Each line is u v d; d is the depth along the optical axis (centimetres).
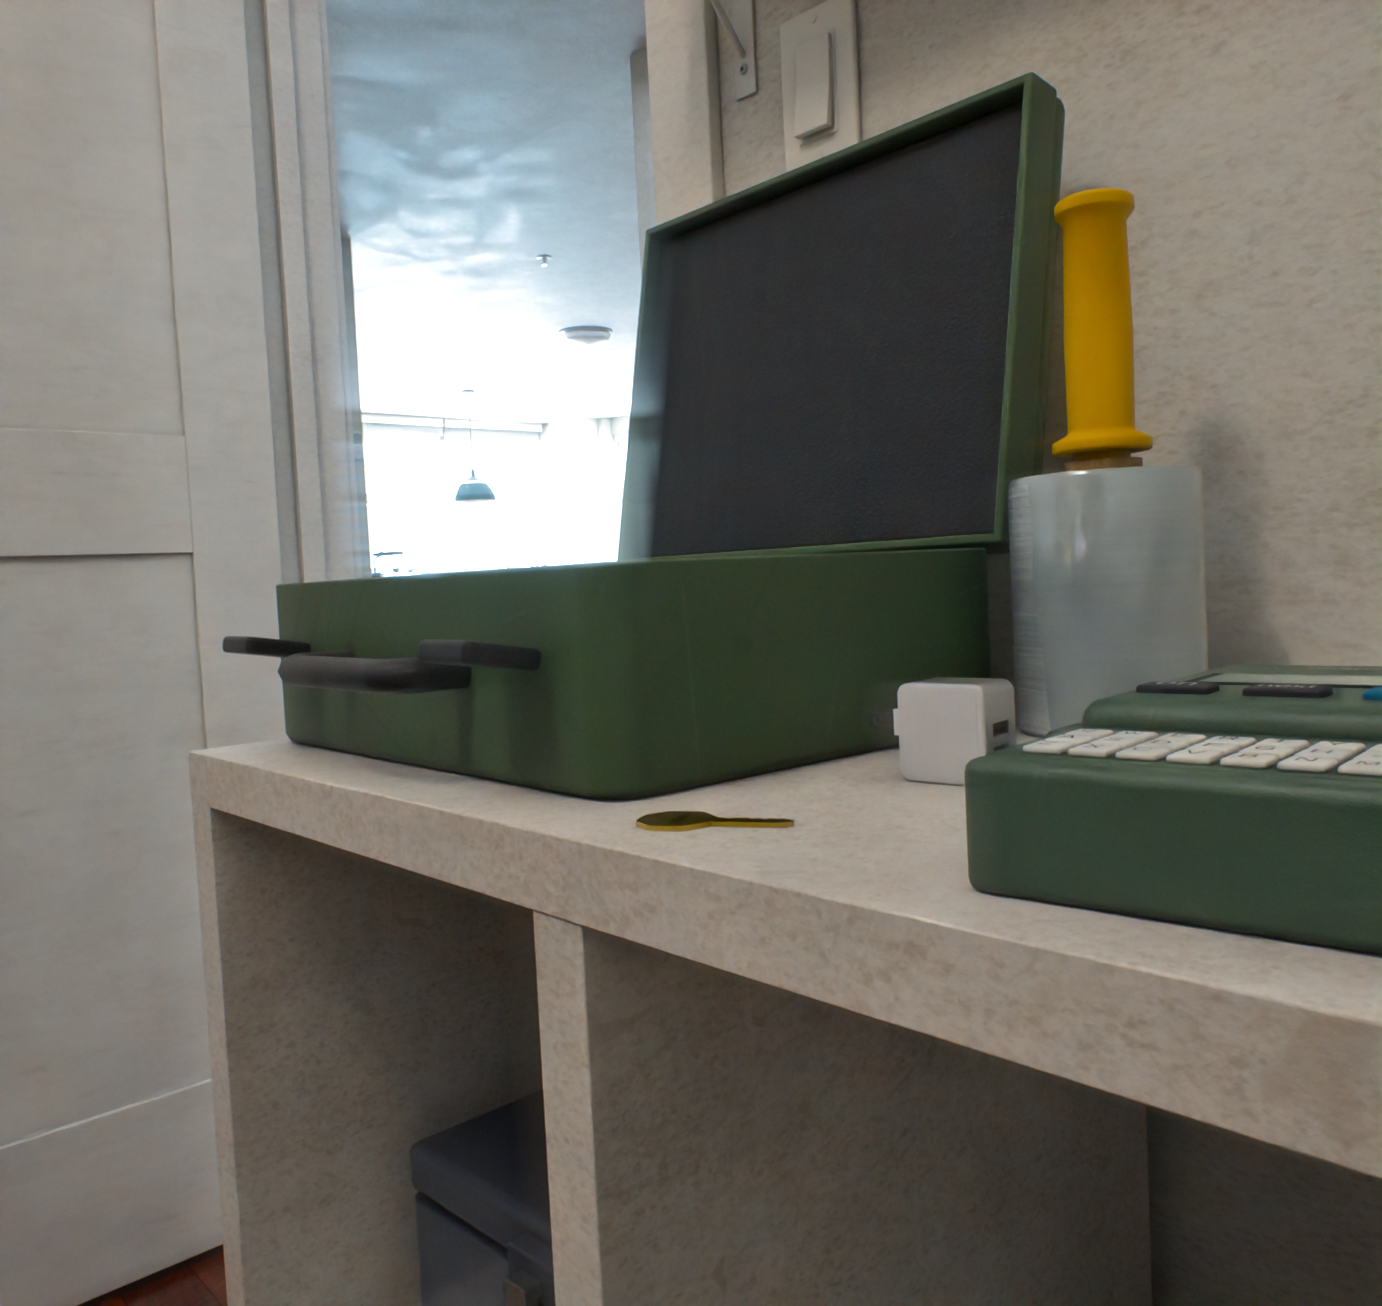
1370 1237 61.7
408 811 48.8
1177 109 65.1
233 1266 68.9
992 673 76.6
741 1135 45.4
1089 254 56.7
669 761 47.1
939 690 46.3
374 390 1013.7
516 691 50.0
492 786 51.3
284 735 159.4
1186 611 55.0
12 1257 137.3
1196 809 26.9
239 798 63.0
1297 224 60.9
